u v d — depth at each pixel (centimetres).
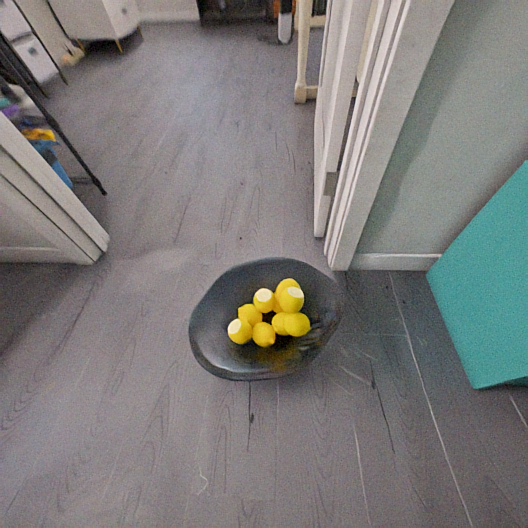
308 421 63.5
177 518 55.2
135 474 59.9
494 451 59.1
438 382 67.2
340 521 53.5
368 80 50.1
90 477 60.4
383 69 44.5
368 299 82.6
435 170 58.7
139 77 221.0
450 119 50.2
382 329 76.3
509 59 43.4
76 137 161.7
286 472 58.1
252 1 308.5
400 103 47.0
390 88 45.2
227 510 55.3
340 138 67.5
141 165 139.5
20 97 185.9
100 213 116.9
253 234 103.4
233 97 187.4
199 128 161.7
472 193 63.1
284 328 66.8
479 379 63.9
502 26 40.6
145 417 66.3
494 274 59.5
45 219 80.1
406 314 78.8
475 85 46.0
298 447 60.6
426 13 38.3
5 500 59.9
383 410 64.1
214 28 303.8
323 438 61.3
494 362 59.6
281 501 55.5
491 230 60.6
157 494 57.6
